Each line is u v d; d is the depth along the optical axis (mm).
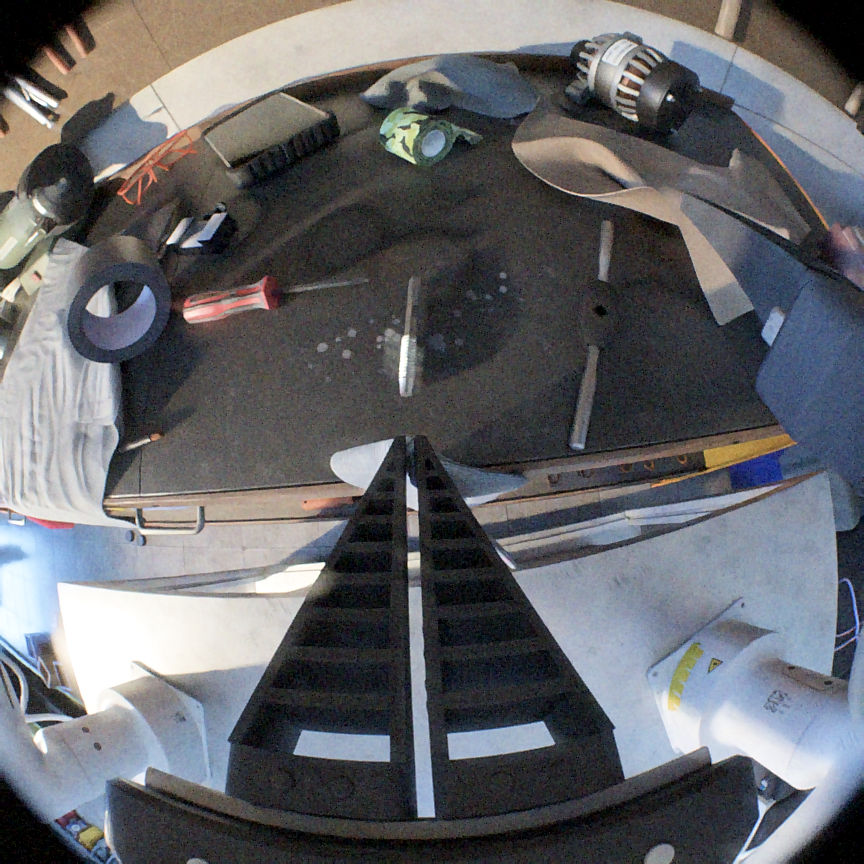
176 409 280
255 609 308
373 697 61
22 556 1195
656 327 259
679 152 312
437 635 74
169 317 307
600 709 55
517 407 254
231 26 222
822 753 64
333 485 252
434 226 297
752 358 245
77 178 310
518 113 329
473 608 81
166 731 226
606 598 285
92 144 315
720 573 276
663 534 293
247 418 270
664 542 291
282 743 62
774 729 115
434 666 67
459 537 112
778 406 66
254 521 841
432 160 312
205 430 272
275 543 1106
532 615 78
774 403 67
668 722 239
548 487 813
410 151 287
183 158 401
